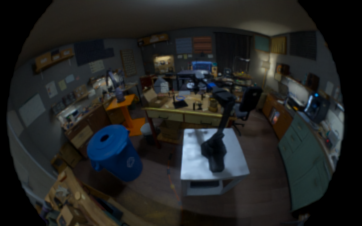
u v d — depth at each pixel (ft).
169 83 12.354
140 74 11.748
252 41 6.030
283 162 2.955
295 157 2.035
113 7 2.032
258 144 4.625
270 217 1.190
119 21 3.718
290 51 2.766
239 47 6.954
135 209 2.655
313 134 1.157
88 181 3.381
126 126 7.485
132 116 8.786
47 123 2.689
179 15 4.573
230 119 2.816
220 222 1.958
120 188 3.427
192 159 2.128
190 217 2.376
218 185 2.774
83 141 4.385
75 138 3.835
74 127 3.791
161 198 3.151
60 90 3.473
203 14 4.262
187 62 10.045
